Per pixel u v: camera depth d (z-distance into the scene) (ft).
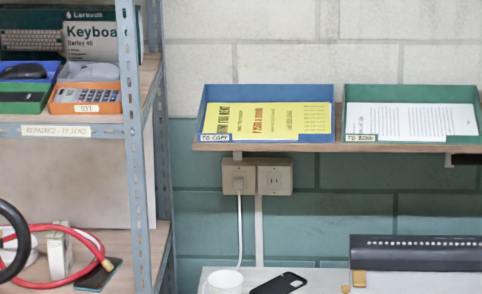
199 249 11.019
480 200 10.608
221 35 10.165
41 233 10.690
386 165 10.539
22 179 10.672
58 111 9.098
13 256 10.096
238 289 10.069
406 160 10.507
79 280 9.927
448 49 10.072
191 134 10.554
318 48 10.146
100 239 10.569
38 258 10.313
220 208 10.833
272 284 10.725
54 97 9.297
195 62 10.281
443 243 10.406
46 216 10.747
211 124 9.909
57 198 10.695
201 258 11.060
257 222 10.823
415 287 10.198
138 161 9.145
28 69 9.591
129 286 9.881
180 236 10.978
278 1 10.009
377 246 10.410
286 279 10.793
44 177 10.652
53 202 10.708
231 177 10.527
